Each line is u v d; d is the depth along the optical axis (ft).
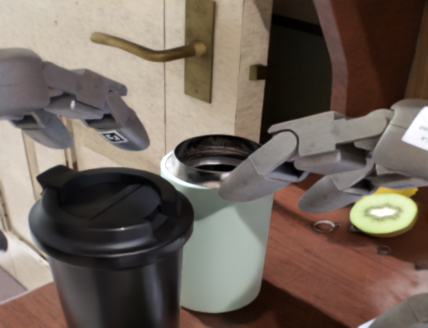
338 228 1.949
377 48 1.974
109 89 1.077
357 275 1.739
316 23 2.530
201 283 1.506
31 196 4.110
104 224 1.041
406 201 1.857
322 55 2.590
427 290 1.680
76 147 3.338
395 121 0.776
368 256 1.820
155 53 2.060
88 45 2.692
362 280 1.719
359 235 1.917
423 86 2.207
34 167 3.886
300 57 2.681
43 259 4.586
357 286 1.695
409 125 0.762
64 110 1.031
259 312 1.595
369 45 1.932
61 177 1.157
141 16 2.326
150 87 2.500
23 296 1.619
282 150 0.913
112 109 1.087
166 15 2.219
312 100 2.752
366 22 1.852
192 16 2.107
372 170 1.026
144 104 2.587
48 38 2.925
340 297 1.653
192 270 1.485
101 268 1.050
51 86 0.960
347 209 2.049
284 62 2.760
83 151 3.268
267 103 2.961
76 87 1.007
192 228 1.144
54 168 1.179
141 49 2.085
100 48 2.634
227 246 1.418
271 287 1.687
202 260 1.451
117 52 2.554
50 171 1.169
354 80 1.983
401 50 2.086
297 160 0.904
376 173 1.024
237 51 2.046
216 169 1.514
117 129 1.129
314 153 0.869
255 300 1.637
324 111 2.733
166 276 1.160
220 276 1.485
